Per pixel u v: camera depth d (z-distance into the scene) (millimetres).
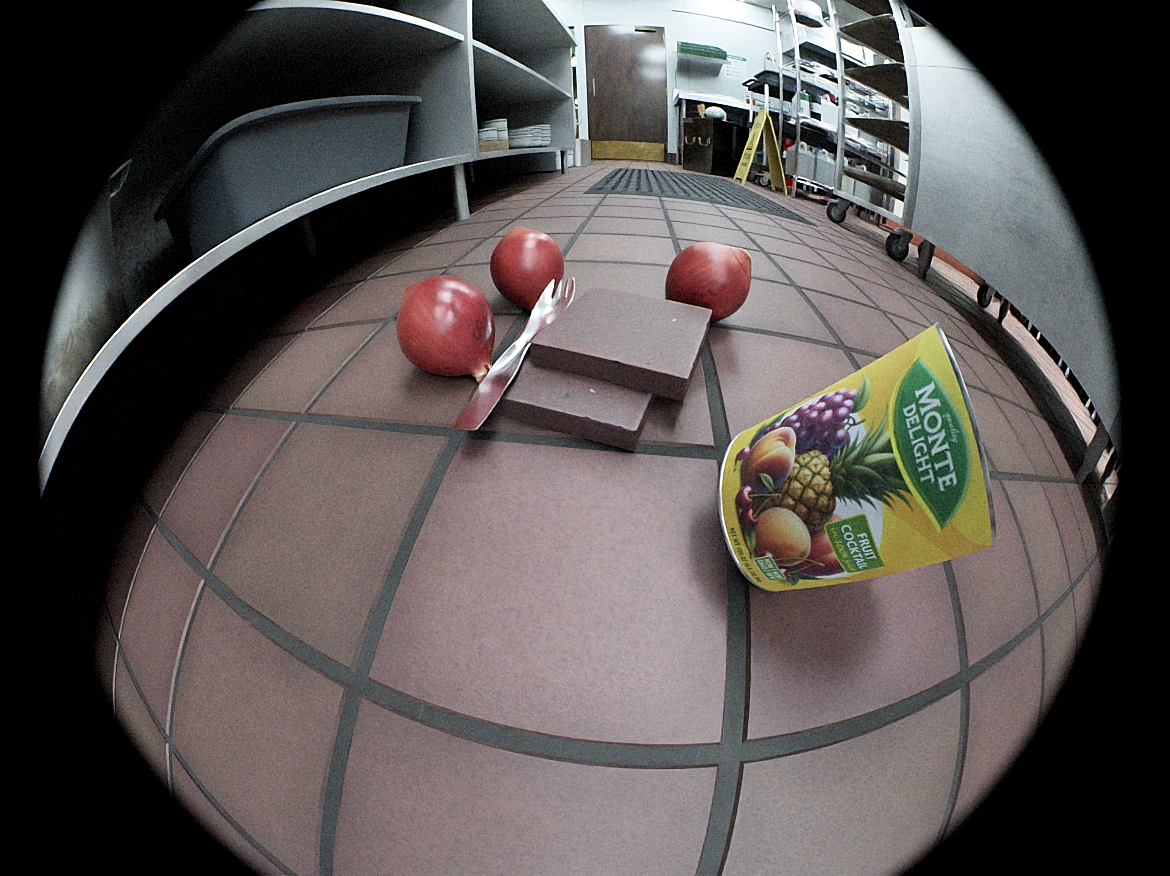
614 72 2655
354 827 56
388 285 439
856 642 114
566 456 204
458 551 163
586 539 168
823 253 573
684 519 173
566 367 229
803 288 403
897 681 92
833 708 95
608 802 82
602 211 702
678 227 595
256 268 660
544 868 57
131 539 127
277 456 210
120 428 265
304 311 428
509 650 130
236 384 299
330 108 276
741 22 1637
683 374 199
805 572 105
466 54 419
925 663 91
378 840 54
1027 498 133
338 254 714
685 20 1845
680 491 184
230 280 574
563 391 217
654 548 163
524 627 138
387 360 288
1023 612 70
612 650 130
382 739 95
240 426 240
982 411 224
